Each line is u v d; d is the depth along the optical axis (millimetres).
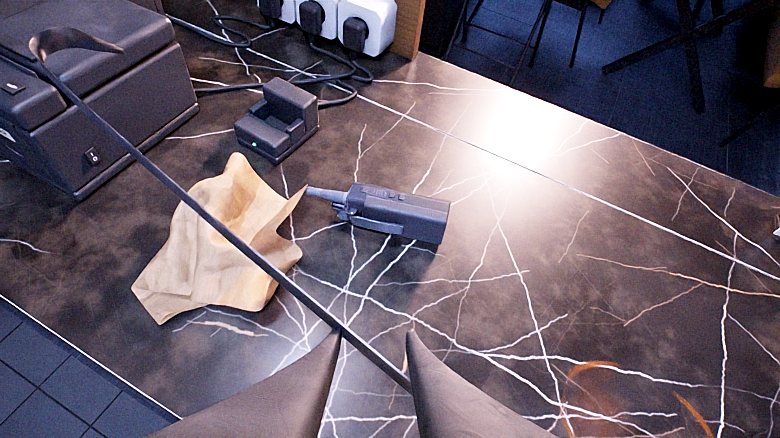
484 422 99
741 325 511
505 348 462
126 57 474
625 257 552
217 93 648
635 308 509
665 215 605
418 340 166
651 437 423
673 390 454
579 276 527
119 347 416
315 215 536
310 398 108
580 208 594
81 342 414
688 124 2301
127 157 535
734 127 2338
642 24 2925
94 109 467
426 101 692
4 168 524
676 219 602
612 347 476
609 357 469
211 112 623
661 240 576
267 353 430
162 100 545
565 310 497
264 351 431
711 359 481
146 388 397
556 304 500
